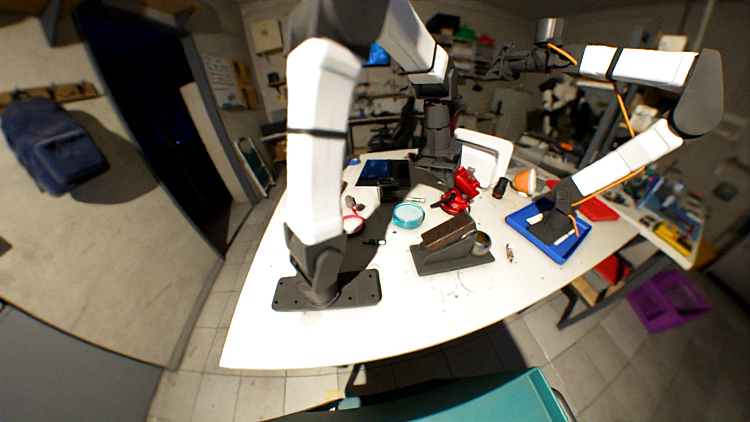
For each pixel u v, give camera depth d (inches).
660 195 16.75
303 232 6.89
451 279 11.67
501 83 109.39
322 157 6.14
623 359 16.62
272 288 12.03
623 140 23.01
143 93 66.61
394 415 6.81
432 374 26.75
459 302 10.21
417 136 130.12
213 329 34.03
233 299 41.57
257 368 7.73
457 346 30.22
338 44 4.16
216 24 44.80
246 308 10.62
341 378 27.49
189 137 96.89
